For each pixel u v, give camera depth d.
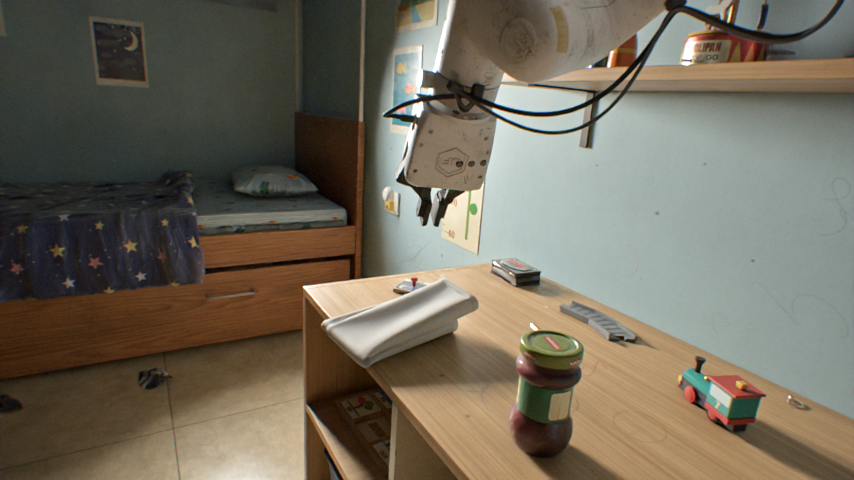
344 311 0.916
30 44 2.115
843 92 0.646
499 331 0.877
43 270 1.552
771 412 0.683
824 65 0.504
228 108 2.573
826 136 0.681
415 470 0.715
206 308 1.867
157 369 1.708
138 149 2.420
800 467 0.575
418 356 0.770
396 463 0.692
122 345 1.753
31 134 2.198
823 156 0.686
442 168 0.590
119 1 2.228
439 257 1.611
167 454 1.369
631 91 0.941
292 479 1.310
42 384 1.645
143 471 1.302
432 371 0.729
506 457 0.558
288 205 2.062
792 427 0.651
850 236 0.668
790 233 0.730
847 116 0.659
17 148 2.187
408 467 0.706
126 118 2.361
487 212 1.366
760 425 0.651
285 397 1.666
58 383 1.656
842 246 0.676
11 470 1.275
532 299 1.039
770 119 0.740
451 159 0.583
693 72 0.622
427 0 1.535
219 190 2.279
